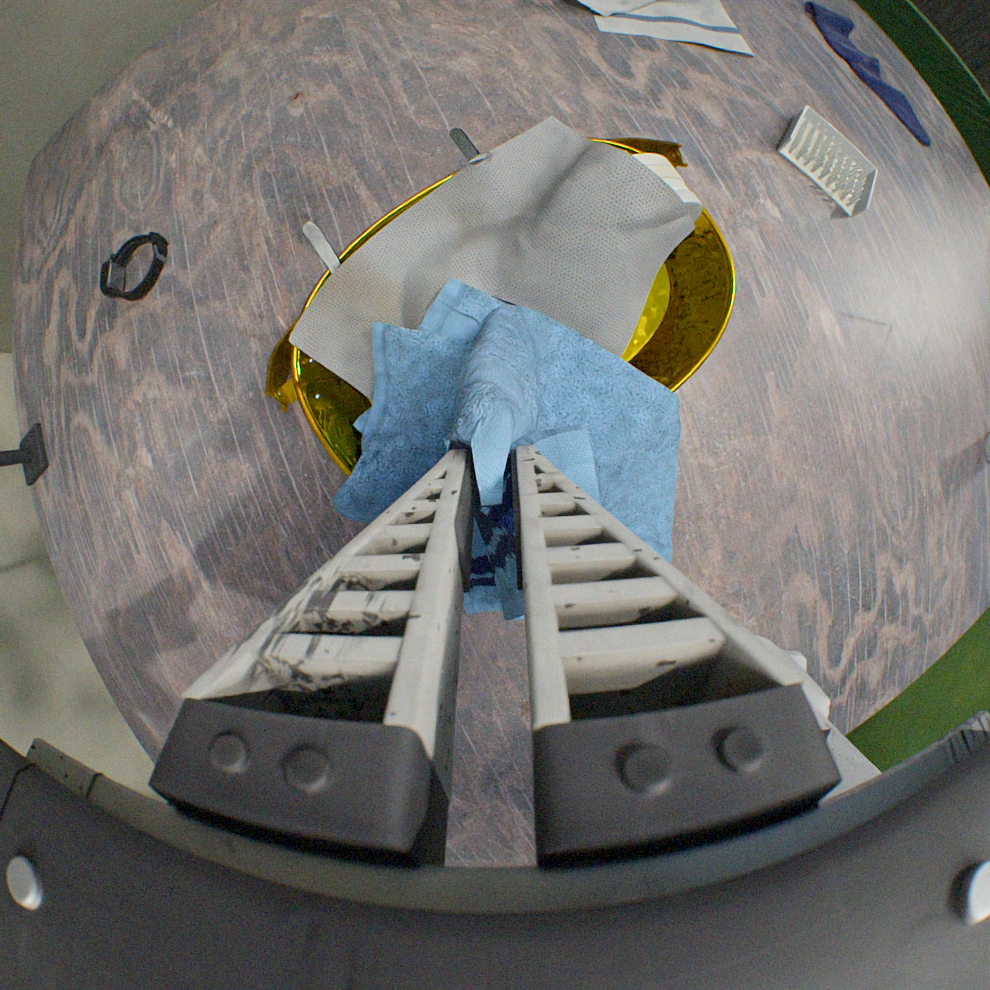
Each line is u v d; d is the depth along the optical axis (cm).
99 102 26.3
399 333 25.5
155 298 32.0
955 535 34.1
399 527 7.1
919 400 32.2
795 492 33.8
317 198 30.8
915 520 34.0
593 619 5.4
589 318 25.4
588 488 11.0
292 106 29.1
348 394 30.2
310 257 31.7
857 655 36.1
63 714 70.5
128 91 26.6
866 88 25.4
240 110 28.8
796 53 25.7
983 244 27.9
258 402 33.4
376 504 26.4
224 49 26.7
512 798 38.4
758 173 29.6
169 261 31.4
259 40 26.8
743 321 31.9
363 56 28.1
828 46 24.4
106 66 25.1
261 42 26.9
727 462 33.6
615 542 6.4
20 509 77.9
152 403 33.4
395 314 28.0
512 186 25.0
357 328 28.0
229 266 31.7
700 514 34.2
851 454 33.2
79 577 36.2
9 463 29.1
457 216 26.5
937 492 33.5
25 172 31.5
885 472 33.4
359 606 5.4
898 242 29.6
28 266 30.5
